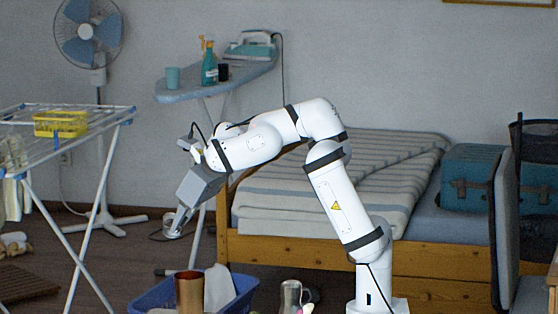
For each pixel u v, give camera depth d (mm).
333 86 6557
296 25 6513
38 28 6917
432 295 5393
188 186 3040
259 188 5457
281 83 6629
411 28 6353
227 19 6605
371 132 6405
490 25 6237
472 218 5302
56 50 6926
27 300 5804
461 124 6429
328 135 2917
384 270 2984
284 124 2925
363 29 6423
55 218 7087
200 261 6309
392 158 5872
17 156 4384
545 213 5246
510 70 6276
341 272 6117
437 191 5705
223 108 6342
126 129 6951
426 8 6301
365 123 6568
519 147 4627
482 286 5319
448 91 6397
